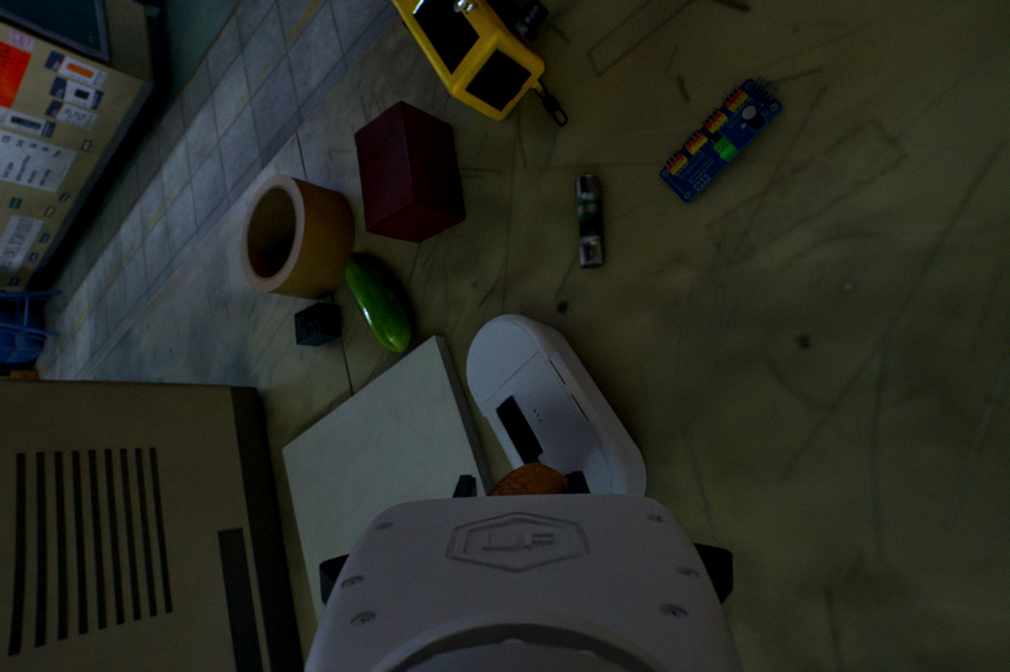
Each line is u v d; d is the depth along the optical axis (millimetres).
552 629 105
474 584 141
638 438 328
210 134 2845
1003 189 237
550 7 391
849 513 262
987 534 232
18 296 4258
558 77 383
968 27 250
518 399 338
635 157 343
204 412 538
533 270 384
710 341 307
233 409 559
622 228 345
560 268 370
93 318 3735
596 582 140
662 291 326
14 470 420
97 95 3115
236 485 531
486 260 410
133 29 3208
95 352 3660
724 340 302
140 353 792
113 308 3513
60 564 416
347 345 504
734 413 297
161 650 438
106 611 424
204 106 2917
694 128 322
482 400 356
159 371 748
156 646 437
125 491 464
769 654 278
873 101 268
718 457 300
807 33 288
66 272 4195
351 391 497
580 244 362
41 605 400
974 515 235
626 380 335
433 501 204
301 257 478
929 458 245
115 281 3527
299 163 574
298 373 548
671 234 325
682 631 122
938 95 253
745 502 290
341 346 510
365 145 424
